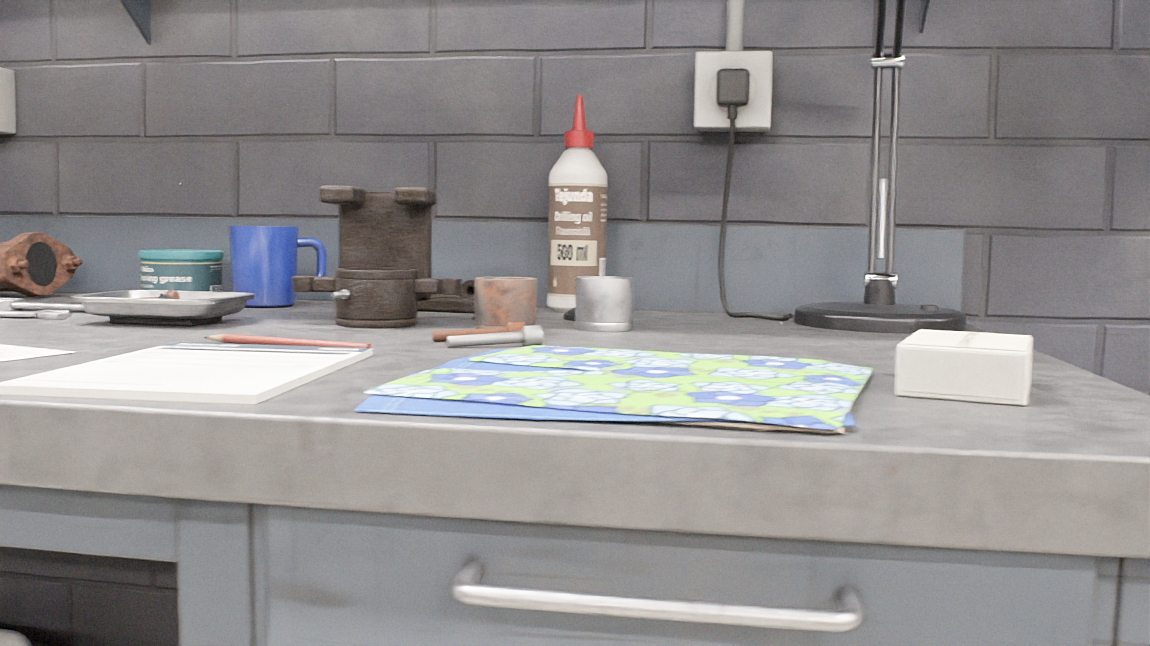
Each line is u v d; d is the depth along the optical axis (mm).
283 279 1114
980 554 460
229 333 846
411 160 1235
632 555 486
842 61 1143
